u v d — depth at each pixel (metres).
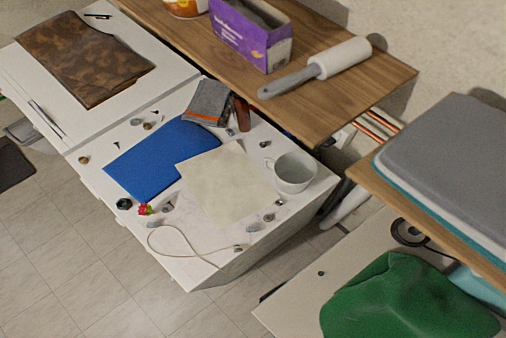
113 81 1.204
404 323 0.844
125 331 1.704
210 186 1.034
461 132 0.486
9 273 1.859
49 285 1.820
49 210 2.005
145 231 0.986
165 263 0.944
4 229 1.969
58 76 1.249
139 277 1.814
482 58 0.511
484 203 0.440
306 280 0.934
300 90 0.610
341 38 0.657
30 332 1.726
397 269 0.837
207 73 1.493
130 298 1.770
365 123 0.880
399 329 0.852
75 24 1.313
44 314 1.759
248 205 1.002
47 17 1.713
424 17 0.528
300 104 0.597
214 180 1.041
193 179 1.046
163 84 1.212
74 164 1.093
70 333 1.714
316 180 1.026
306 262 1.802
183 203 1.015
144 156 1.069
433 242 0.959
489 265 0.468
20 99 1.219
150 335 1.691
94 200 2.017
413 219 0.501
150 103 1.198
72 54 1.276
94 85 1.217
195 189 1.032
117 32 1.337
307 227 1.882
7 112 2.013
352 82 0.611
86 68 1.242
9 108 1.999
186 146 1.071
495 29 0.466
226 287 1.770
